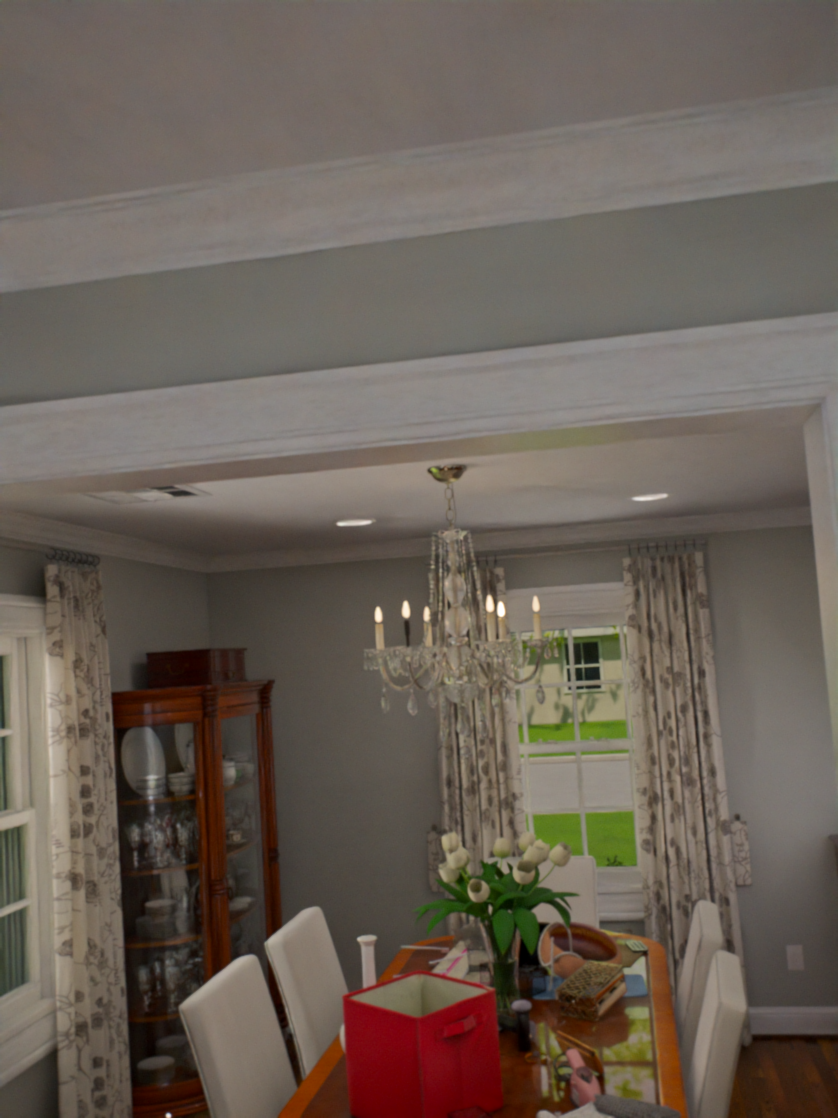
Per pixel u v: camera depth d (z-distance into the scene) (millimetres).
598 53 1104
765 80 1177
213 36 1032
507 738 5227
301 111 1183
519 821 5185
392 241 1357
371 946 2889
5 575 3841
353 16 1014
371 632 5535
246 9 993
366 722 5505
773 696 5145
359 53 1077
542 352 1283
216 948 4420
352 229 1357
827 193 1262
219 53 1061
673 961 5032
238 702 4770
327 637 5576
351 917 5445
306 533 4952
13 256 1428
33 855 3950
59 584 3987
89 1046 3866
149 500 3708
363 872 5451
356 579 5570
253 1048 3078
